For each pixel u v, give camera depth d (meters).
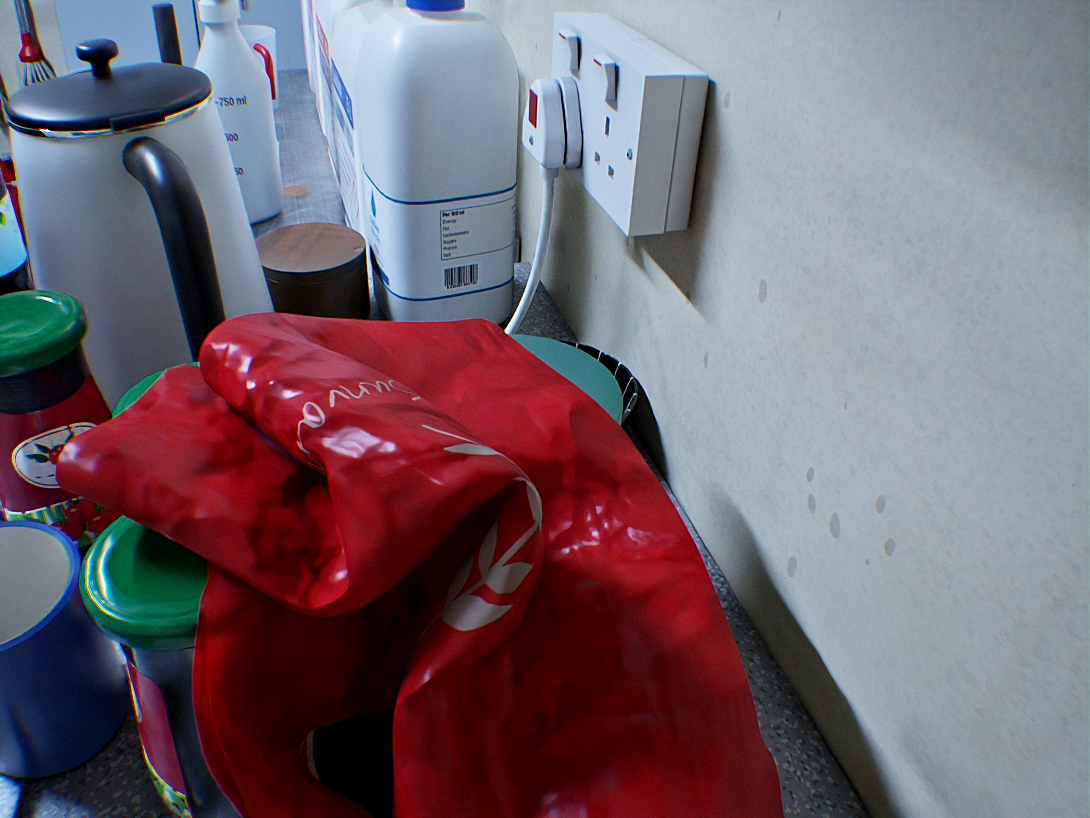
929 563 0.317
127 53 2.303
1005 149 0.253
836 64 0.326
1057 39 0.227
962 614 0.302
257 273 0.555
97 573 0.264
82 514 0.418
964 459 0.292
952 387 0.293
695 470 0.512
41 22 2.550
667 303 0.516
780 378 0.404
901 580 0.335
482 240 0.637
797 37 0.348
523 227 0.801
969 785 0.307
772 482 0.425
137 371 0.506
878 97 0.306
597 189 0.492
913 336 0.309
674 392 0.525
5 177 2.651
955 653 0.308
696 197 0.459
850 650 0.377
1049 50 0.230
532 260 0.787
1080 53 0.221
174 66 0.502
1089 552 0.244
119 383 0.509
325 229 0.685
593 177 0.495
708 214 0.449
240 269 0.530
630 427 0.598
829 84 0.333
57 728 0.347
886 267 0.318
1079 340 0.238
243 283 0.535
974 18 0.255
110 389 0.511
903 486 0.327
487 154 0.600
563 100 0.497
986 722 0.295
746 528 0.459
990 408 0.277
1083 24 0.218
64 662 0.337
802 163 0.360
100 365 0.503
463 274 0.647
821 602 0.395
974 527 0.291
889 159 0.306
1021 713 0.278
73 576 0.341
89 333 0.492
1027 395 0.260
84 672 0.351
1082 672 0.250
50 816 0.348
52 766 0.357
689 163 0.443
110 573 0.265
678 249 0.490
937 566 0.313
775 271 0.394
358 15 0.761
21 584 0.382
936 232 0.289
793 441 0.401
